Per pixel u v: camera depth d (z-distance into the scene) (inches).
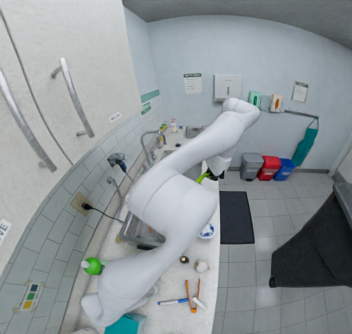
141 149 42.22
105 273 5.57
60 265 11.05
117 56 8.93
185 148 7.71
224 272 39.72
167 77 48.07
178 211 5.07
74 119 6.74
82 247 16.95
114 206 27.84
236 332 17.19
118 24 6.51
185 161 7.87
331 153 58.39
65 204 15.36
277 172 69.80
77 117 6.96
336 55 17.50
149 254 5.90
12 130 2.69
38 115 4.02
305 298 19.72
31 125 3.75
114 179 26.73
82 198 18.94
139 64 32.78
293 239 29.92
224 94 46.96
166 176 6.17
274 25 20.28
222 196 70.02
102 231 22.78
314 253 17.61
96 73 7.37
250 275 36.52
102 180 24.70
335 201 16.21
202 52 37.80
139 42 28.29
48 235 11.05
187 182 6.19
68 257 13.23
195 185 6.21
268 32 23.93
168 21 27.02
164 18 25.35
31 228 8.68
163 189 5.60
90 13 3.14
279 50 28.93
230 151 15.83
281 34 22.55
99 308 5.55
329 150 57.39
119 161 26.52
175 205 5.20
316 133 51.47
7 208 2.46
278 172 68.75
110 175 27.34
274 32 22.98
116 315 4.85
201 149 8.17
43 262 8.46
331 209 16.95
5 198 2.45
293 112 48.57
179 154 7.48
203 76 46.15
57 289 8.14
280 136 60.87
